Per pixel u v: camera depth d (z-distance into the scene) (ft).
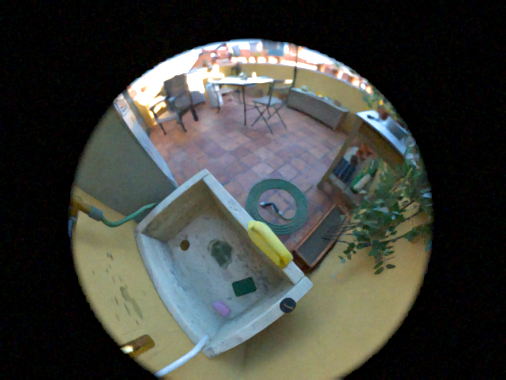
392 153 1.286
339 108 4.092
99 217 0.558
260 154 4.555
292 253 3.231
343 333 0.635
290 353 0.838
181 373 0.402
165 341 0.615
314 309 1.361
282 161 4.397
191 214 1.932
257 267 1.785
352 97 3.486
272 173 4.190
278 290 1.328
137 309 0.643
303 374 0.461
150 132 6.435
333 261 2.184
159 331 0.661
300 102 5.507
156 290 1.052
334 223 2.970
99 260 0.540
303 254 2.758
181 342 0.750
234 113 6.161
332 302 1.189
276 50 3.117
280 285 1.452
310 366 0.515
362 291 0.890
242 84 3.163
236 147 4.768
